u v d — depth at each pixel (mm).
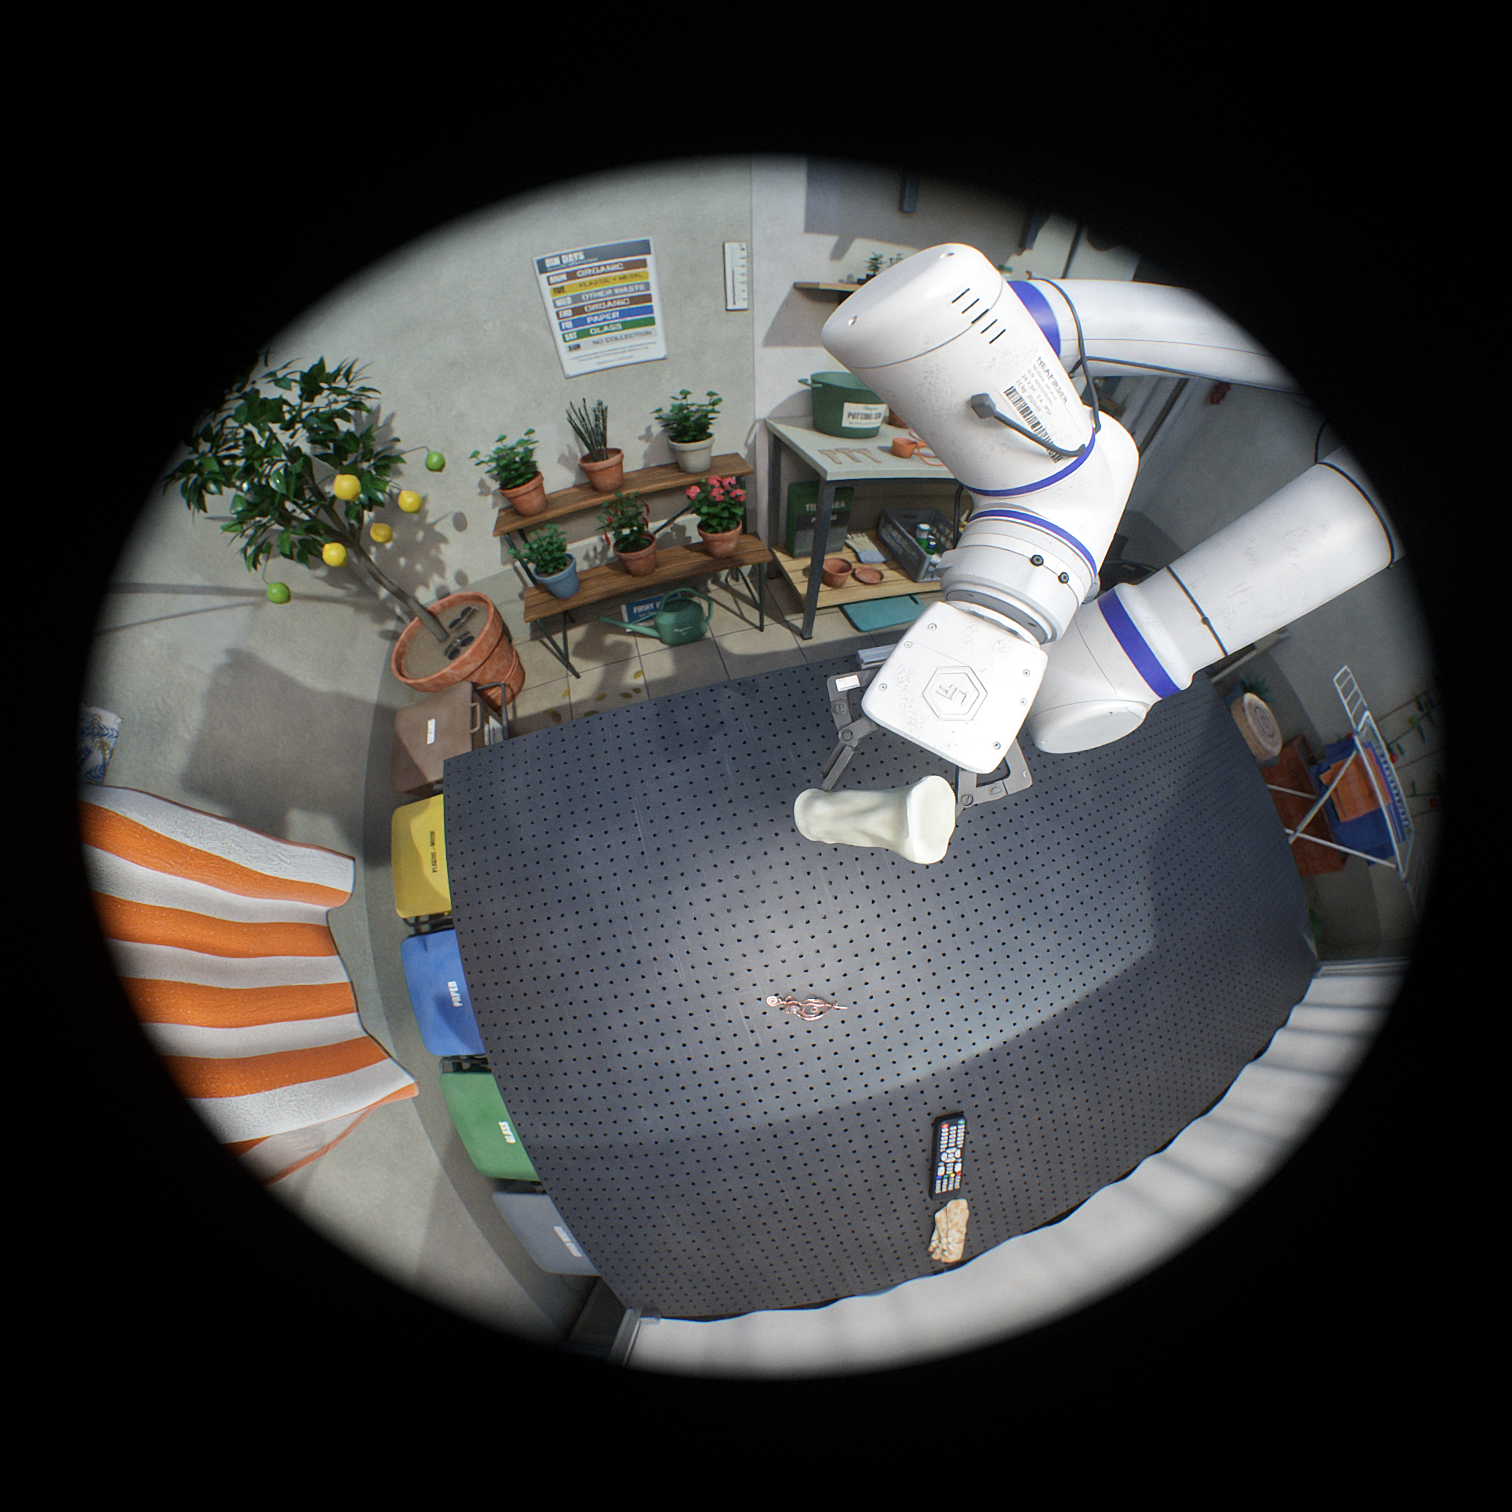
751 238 417
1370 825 541
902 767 651
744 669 1637
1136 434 1266
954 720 238
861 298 99
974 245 394
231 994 194
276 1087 168
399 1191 368
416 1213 349
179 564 290
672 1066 471
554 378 730
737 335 745
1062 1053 451
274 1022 238
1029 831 605
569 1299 403
